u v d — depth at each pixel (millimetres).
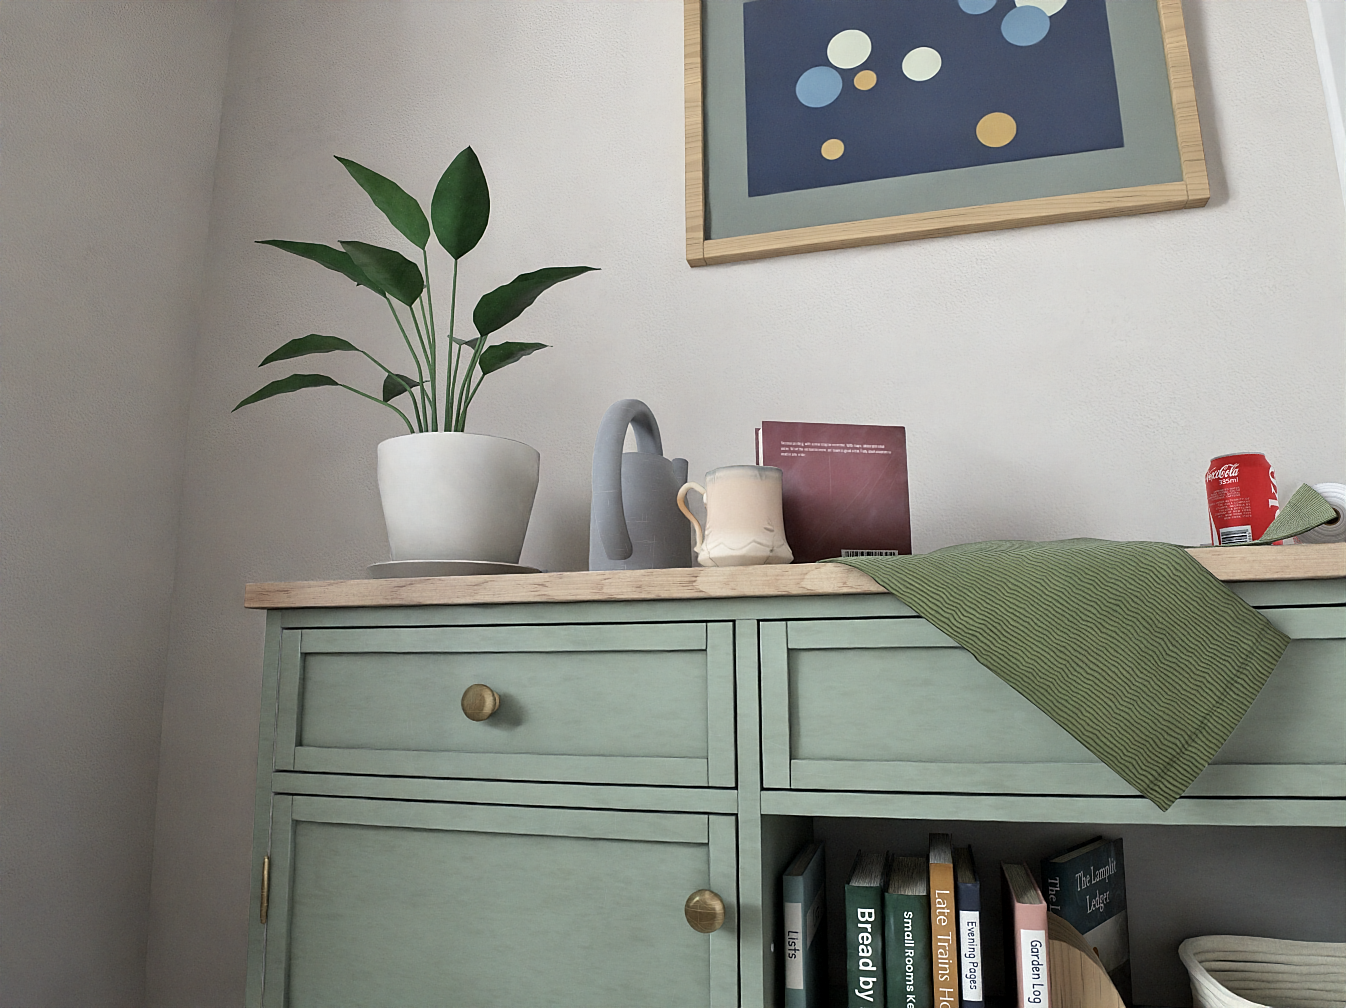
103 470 1221
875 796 679
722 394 1140
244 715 1257
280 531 1291
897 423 1073
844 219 1120
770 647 719
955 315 1076
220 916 1214
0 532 1071
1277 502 855
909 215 1085
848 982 704
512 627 784
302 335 1340
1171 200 1003
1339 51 987
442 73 1352
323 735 826
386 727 809
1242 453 864
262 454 1323
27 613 1100
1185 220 1020
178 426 1355
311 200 1380
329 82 1413
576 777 745
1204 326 996
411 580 800
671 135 1224
